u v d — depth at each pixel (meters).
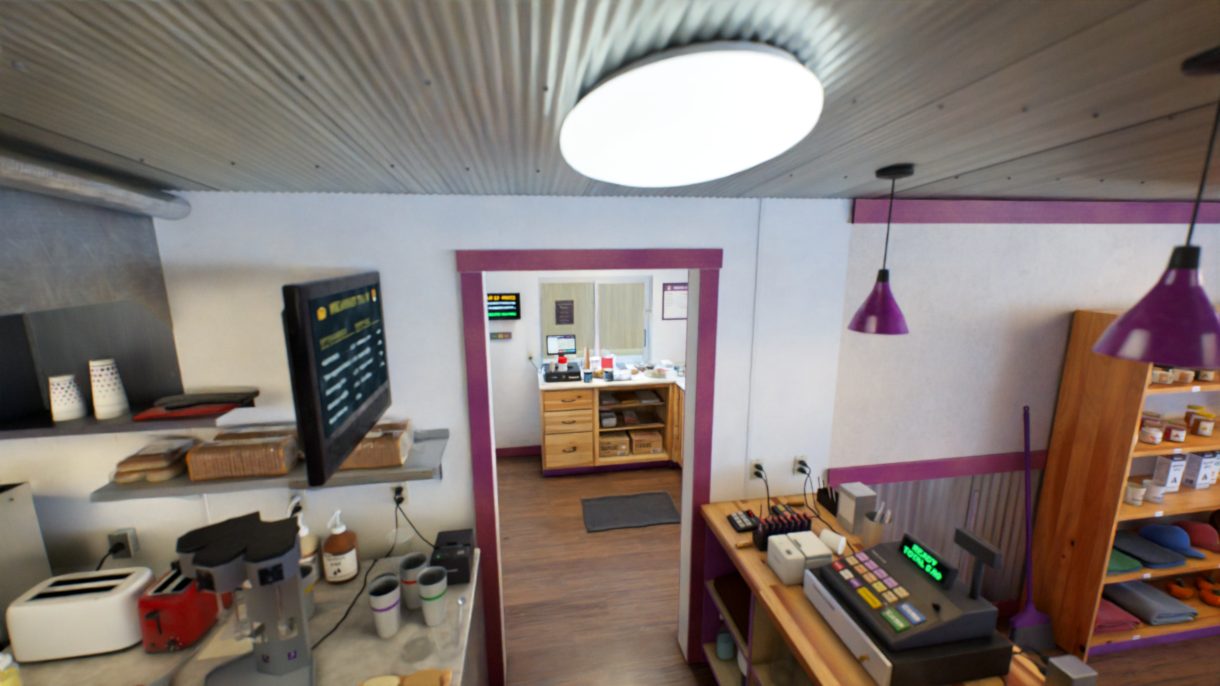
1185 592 2.799
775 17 0.729
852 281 2.271
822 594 1.623
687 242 2.102
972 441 2.572
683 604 2.553
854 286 2.278
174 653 1.533
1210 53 0.859
